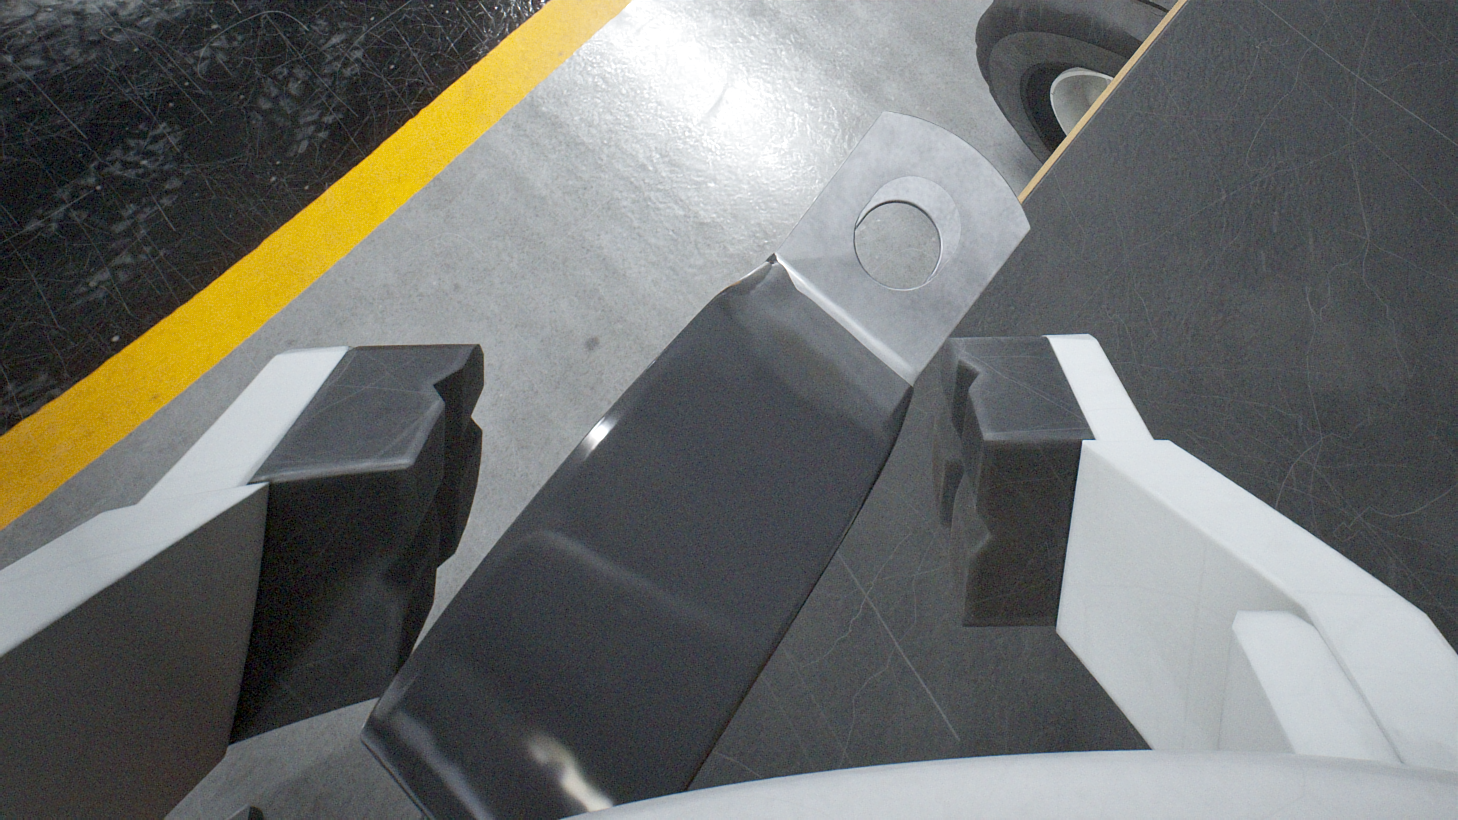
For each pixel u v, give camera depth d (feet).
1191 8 0.953
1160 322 0.831
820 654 0.729
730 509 0.238
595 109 3.949
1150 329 0.828
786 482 0.246
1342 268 0.856
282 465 0.240
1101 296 0.838
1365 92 0.924
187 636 0.231
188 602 0.228
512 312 3.625
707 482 0.240
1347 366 0.823
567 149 3.879
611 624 0.226
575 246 3.727
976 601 0.278
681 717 0.222
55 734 0.217
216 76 3.956
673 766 0.221
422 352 0.281
